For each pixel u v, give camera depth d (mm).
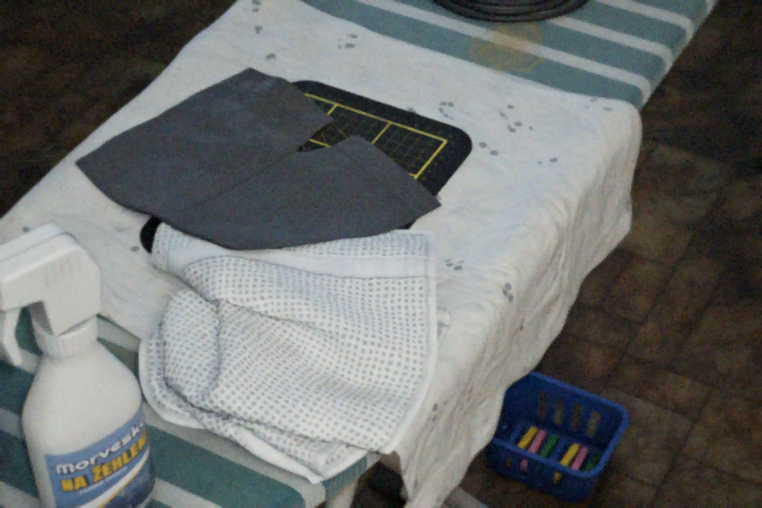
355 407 1034
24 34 2962
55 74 2868
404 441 1046
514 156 1256
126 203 1206
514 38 1377
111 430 935
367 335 1069
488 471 2184
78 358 898
